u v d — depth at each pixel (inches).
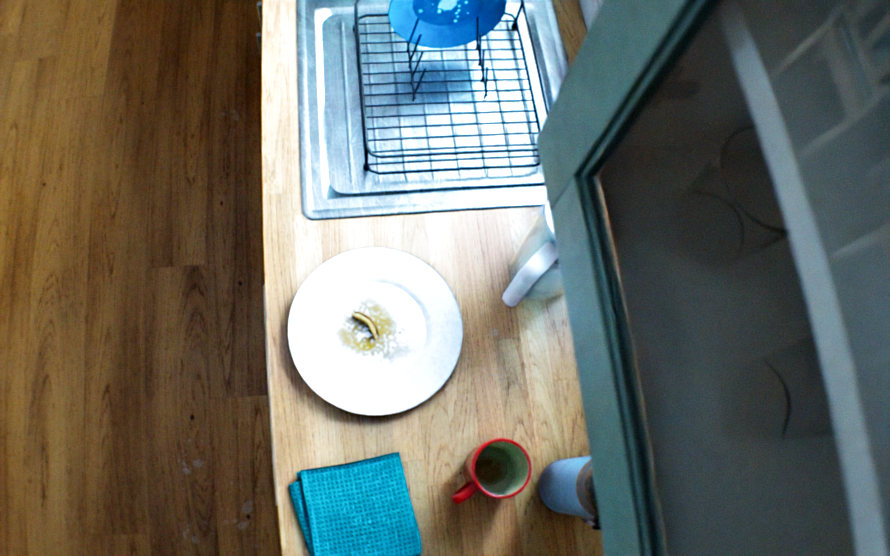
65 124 80.81
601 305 15.83
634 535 14.20
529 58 47.57
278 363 38.43
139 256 76.09
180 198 79.01
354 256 40.27
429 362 38.86
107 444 68.60
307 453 36.90
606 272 15.91
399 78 45.86
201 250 77.13
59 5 87.02
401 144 44.06
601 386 15.97
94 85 83.10
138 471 68.06
